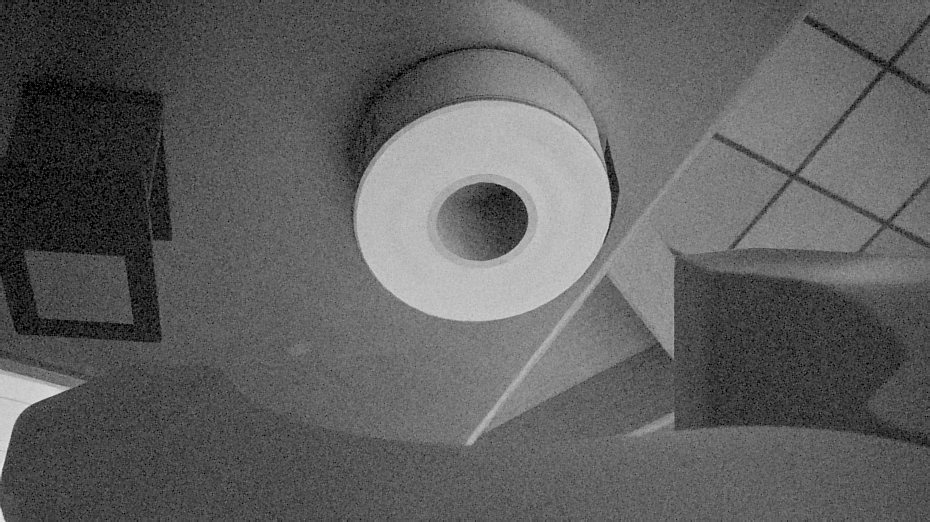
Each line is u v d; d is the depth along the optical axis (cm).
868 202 139.5
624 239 35.4
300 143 32.3
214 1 29.1
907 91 128.2
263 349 38.2
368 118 31.1
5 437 40.2
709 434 8.6
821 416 12.0
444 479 8.5
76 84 30.7
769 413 13.0
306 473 8.8
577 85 31.3
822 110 129.6
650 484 8.0
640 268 124.7
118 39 29.8
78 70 30.4
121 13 29.2
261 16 29.4
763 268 13.0
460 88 29.0
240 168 32.9
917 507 7.4
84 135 29.7
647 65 30.9
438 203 30.7
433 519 7.9
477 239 32.9
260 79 30.8
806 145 133.0
